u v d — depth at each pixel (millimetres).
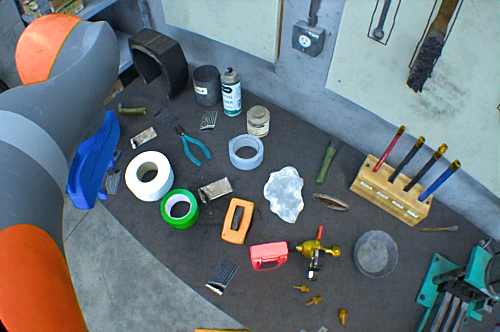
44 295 100
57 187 187
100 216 1652
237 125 994
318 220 812
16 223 113
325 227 800
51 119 191
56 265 132
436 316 571
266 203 838
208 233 782
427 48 460
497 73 422
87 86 242
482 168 622
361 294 688
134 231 770
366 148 967
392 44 579
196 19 922
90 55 248
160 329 1296
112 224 1629
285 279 716
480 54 428
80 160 364
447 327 547
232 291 693
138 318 1317
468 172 671
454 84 533
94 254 1503
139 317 1321
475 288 528
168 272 1494
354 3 558
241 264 736
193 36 1073
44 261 119
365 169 794
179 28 1082
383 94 709
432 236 776
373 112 780
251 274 722
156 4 1033
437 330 542
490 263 470
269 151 938
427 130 688
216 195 839
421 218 735
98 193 436
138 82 1120
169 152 926
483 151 586
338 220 812
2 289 74
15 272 90
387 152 701
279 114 1027
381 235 750
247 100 1061
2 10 841
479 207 762
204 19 900
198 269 722
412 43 540
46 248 130
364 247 751
